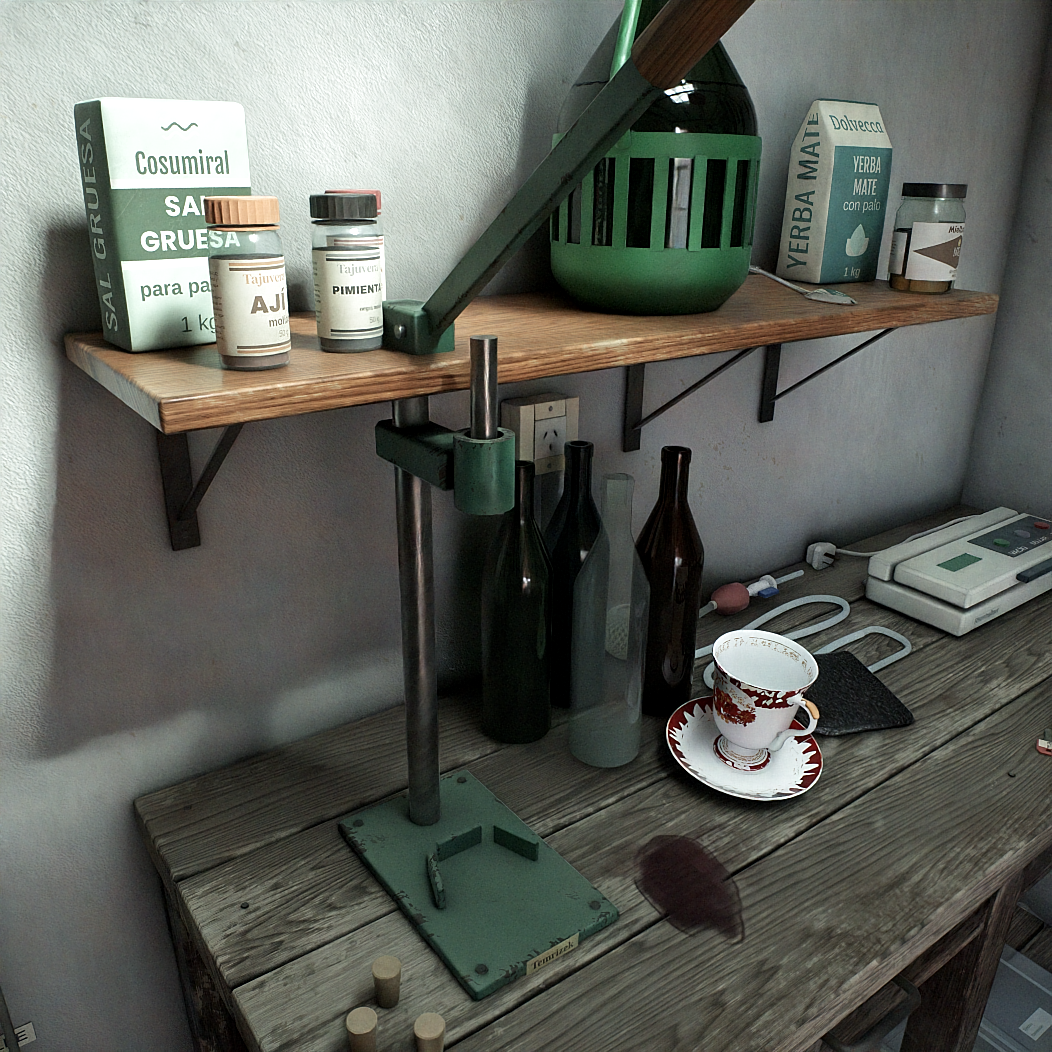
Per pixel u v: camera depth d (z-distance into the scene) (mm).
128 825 879
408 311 632
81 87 667
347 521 920
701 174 757
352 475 907
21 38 636
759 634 914
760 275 1145
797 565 1399
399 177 839
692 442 1189
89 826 855
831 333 854
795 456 1331
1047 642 1176
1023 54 1366
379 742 958
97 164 592
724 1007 657
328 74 771
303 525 892
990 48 1311
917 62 1223
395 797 875
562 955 700
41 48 645
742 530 1311
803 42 1086
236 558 861
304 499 884
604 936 718
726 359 1179
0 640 756
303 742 956
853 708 999
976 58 1299
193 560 836
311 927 722
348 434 890
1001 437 1591
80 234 698
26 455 724
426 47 814
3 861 815
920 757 946
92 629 800
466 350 653
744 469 1270
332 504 904
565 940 697
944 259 976
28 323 696
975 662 1126
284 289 579
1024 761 936
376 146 816
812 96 1124
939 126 1295
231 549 855
